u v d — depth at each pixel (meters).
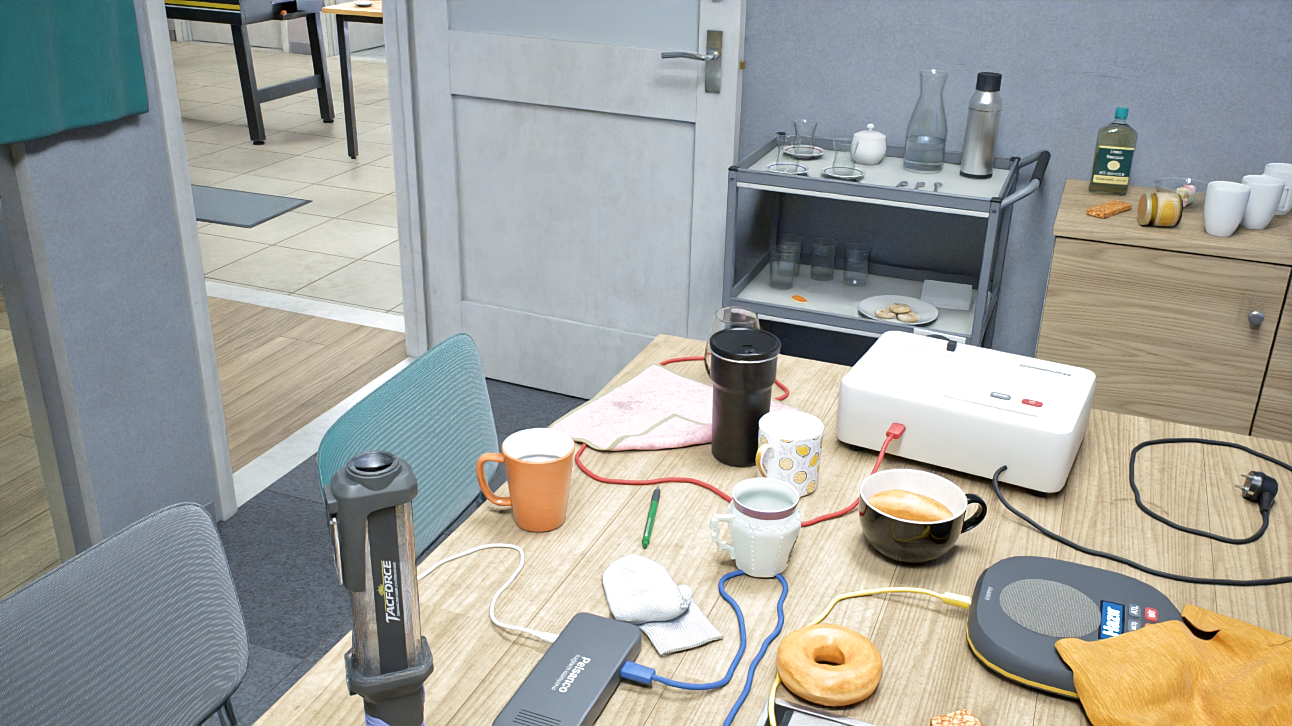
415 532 1.600
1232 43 2.618
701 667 1.145
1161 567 1.326
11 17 1.964
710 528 1.379
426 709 1.081
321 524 2.730
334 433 1.453
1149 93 2.718
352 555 0.801
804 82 3.009
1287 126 2.638
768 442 1.427
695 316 3.115
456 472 1.700
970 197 2.520
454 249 3.358
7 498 2.807
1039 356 2.601
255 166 5.678
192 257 2.489
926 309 2.829
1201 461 1.562
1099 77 2.745
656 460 1.529
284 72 7.962
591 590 1.259
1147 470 1.535
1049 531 1.376
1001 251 2.934
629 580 1.265
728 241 2.767
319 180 5.474
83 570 1.170
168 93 2.349
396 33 3.221
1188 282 2.426
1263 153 2.676
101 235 2.268
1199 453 1.583
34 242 2.157
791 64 3.005
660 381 1.737
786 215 3.162
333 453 1.445
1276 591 1.288
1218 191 2.384
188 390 2.566
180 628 1.270
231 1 5.780
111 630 1.192
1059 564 1.266
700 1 2.794
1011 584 1.227
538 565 1.300
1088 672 1.089
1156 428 1.649
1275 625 1.231
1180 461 1.560
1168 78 2.691
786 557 1.279
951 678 1.139
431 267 3.415
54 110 2.080
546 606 1.231
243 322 3.854
